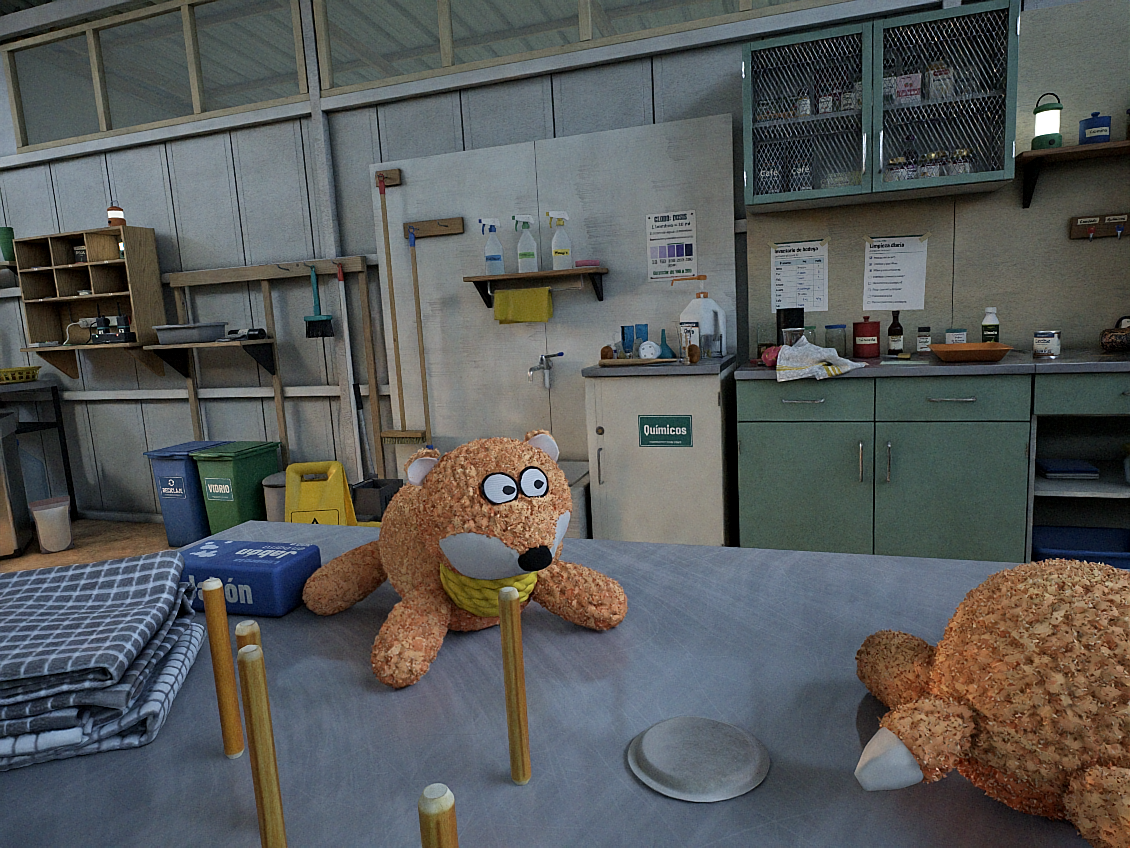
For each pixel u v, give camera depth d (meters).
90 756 0.399
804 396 2.463
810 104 2.783
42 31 4.300
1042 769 0.285
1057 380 2.210
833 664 0.453
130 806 0.355
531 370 3.125
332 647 0.517
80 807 0.357
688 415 2.638
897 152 2.712
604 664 0.470
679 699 0.423
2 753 0.376
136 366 4.250
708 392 2.601
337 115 3.547
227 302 3.953
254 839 0.327
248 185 3.786
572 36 4.501
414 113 3.411
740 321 3.069
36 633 0.413
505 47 4.638
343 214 3.625
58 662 0.381
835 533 2.501
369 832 0.328
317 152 3.559
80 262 3.960
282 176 3.708
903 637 0.392
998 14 2.388
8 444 3.860
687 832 0.317
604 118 3.122
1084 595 0.301
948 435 2.334
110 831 0.338
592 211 3.140
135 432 4.337
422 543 0.522
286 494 2.837
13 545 3.789
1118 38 2.447
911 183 2.457
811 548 2.536
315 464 2.847
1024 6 2.570
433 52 4.572
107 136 3.991
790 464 2.514
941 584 0.566
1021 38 2.537
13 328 4.543
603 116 3.122
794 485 2.521
